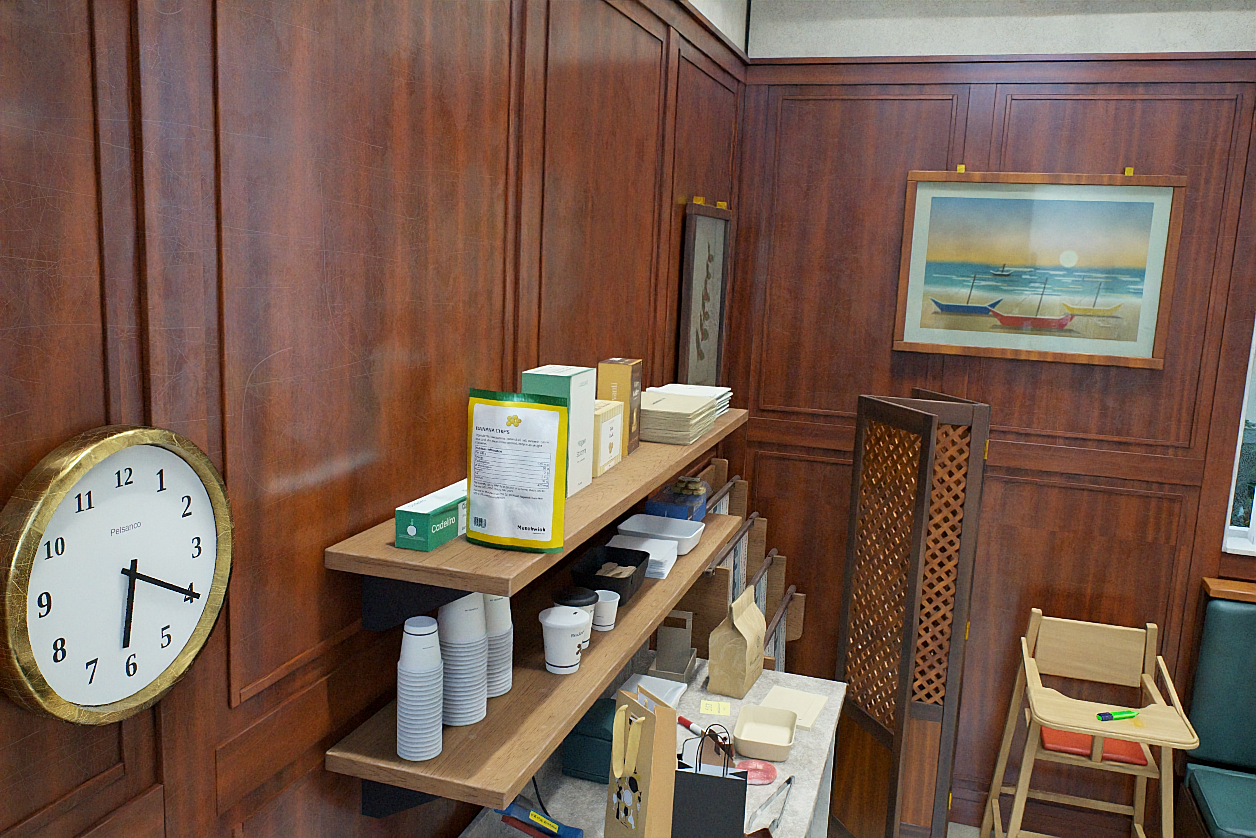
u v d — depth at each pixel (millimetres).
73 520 967
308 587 1400
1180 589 3460
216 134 1147
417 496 1667
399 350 1571
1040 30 3352
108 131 998
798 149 3646
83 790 1045
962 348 3530
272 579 1322
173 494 1090
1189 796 3314
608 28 2311
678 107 2887
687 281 3064
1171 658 3500
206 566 1150
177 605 1111
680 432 2248
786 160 3664
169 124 1068
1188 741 2844
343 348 1427
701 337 3321
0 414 920
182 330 1113
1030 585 3611
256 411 1260
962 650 3331
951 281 3525
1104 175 3317
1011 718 3540
